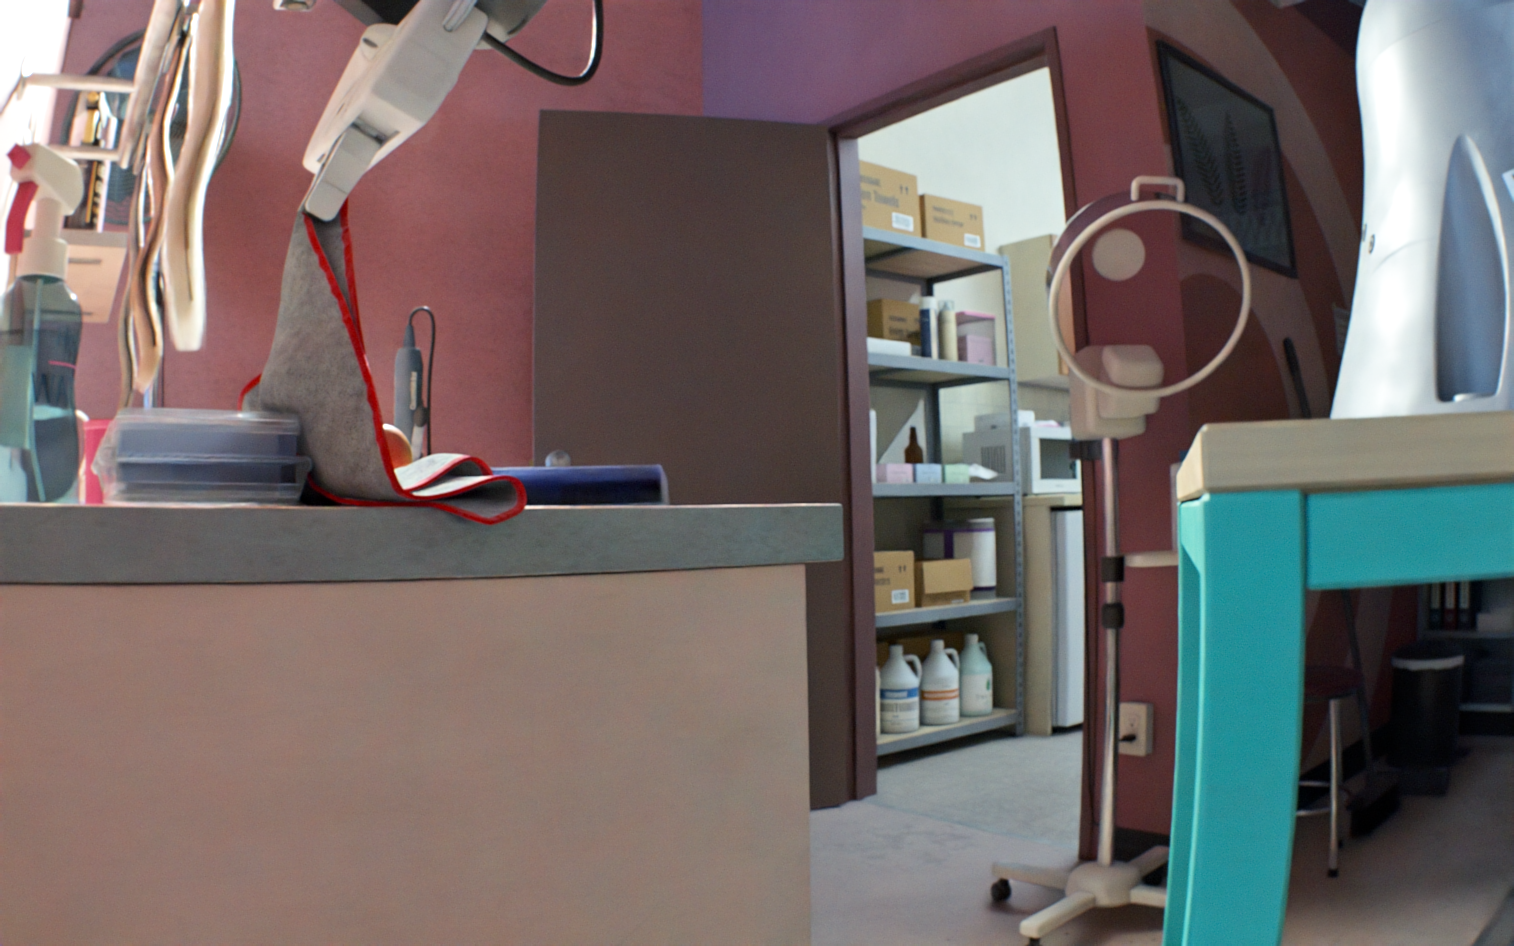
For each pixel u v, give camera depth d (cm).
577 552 50.7
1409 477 21.3
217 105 47.3
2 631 34.6
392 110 47.4
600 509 51.6
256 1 276.7
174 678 39.1
